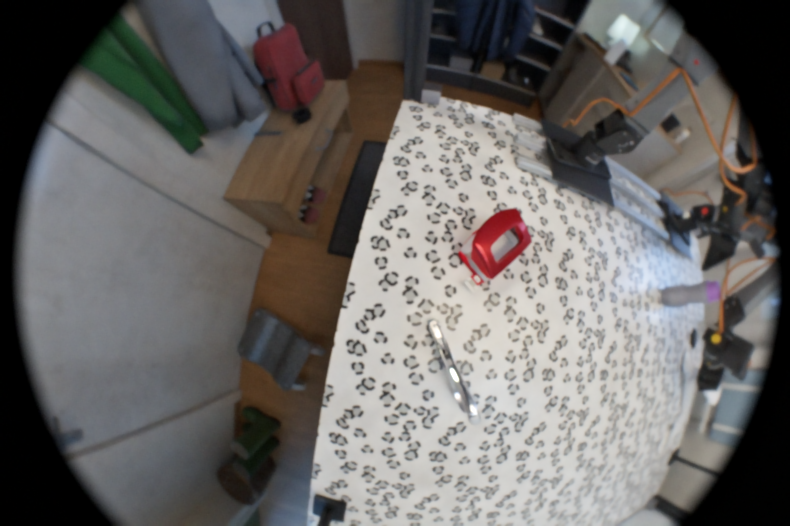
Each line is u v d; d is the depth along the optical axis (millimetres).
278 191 702
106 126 153
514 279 309
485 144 358
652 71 388
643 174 704
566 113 998
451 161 348
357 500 236
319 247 1138
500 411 269
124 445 205
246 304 1029
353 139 1284
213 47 260
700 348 258
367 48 1328
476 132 365
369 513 229
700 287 182
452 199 333
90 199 183
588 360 280
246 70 442
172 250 521
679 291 240
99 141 151
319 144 844
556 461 242
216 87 367
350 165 1240
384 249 317
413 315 299
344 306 301
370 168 1228
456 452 257
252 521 658
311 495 235
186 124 371
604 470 221
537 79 1146
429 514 228
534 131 370
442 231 323
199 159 536
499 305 301
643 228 333
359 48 1331
